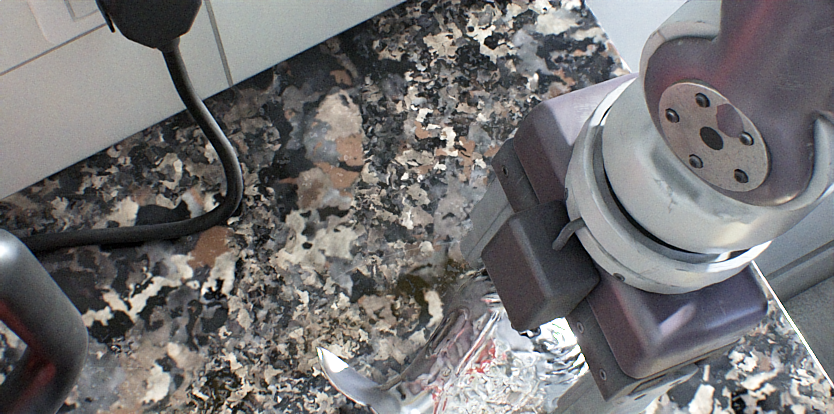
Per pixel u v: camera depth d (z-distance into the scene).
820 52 0.485
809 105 0.503
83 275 0.816
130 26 0.689
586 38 0.853
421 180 0.829
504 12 0.859
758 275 0.809
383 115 0.841
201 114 0.781
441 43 0.854
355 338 0.803
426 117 0.840
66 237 0.816
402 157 0.833
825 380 0.791
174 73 0.753
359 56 0.853
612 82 0.652
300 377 0.797
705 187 0.564
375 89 0.846
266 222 0.824
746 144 0.520
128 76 0.794
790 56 0.491
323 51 0.854
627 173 0.572
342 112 0.842
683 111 0.533
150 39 0.705
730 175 0.536
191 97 0.772
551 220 0.633
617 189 0.586
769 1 0.484
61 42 0.724
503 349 0.731
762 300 0.632
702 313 0.623
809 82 0.495
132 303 0.811
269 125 0.841
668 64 0.530
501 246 0.641
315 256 0.817
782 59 0.493
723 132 0.526
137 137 0.840
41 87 0.766
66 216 0.827
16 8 0.708
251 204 0.827
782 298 1.742
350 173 0.831
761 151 0.520
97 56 0.768
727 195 0.550
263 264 0.816
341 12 0.841
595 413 0.686
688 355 0.633
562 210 0.635
